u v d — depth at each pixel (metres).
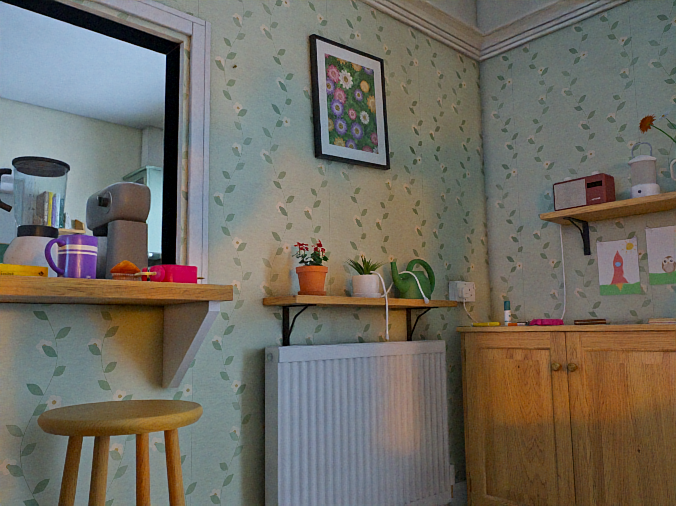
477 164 2.678
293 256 1.886
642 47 2.219
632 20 2.254
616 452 1.845
